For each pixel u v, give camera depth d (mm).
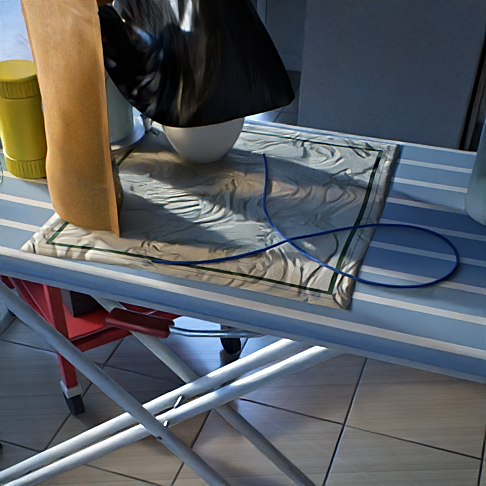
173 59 866
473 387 1889
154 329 789
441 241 798
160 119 852
